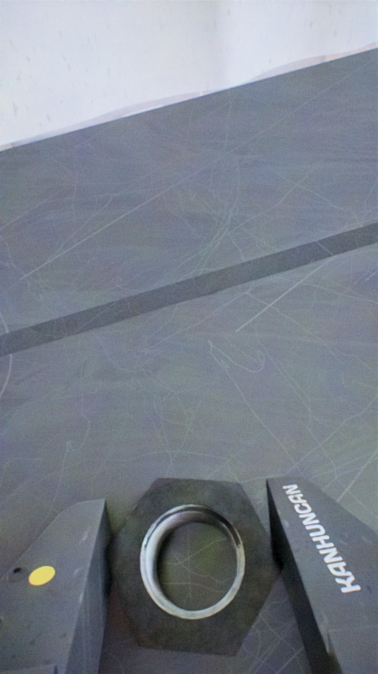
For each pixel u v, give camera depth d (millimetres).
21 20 257
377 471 191
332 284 238
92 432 208
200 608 172
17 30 260
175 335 229
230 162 286
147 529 161
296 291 237
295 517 150
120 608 174
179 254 254
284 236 255
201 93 1186
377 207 261
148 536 160
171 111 314
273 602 171
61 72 286
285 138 294
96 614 141
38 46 270
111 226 267
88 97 304
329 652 103
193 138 299
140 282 246
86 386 219
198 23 286
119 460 201
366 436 199
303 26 314
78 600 128
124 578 154
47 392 219
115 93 310
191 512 166
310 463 195
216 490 166
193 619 147
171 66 305
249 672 162
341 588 121
